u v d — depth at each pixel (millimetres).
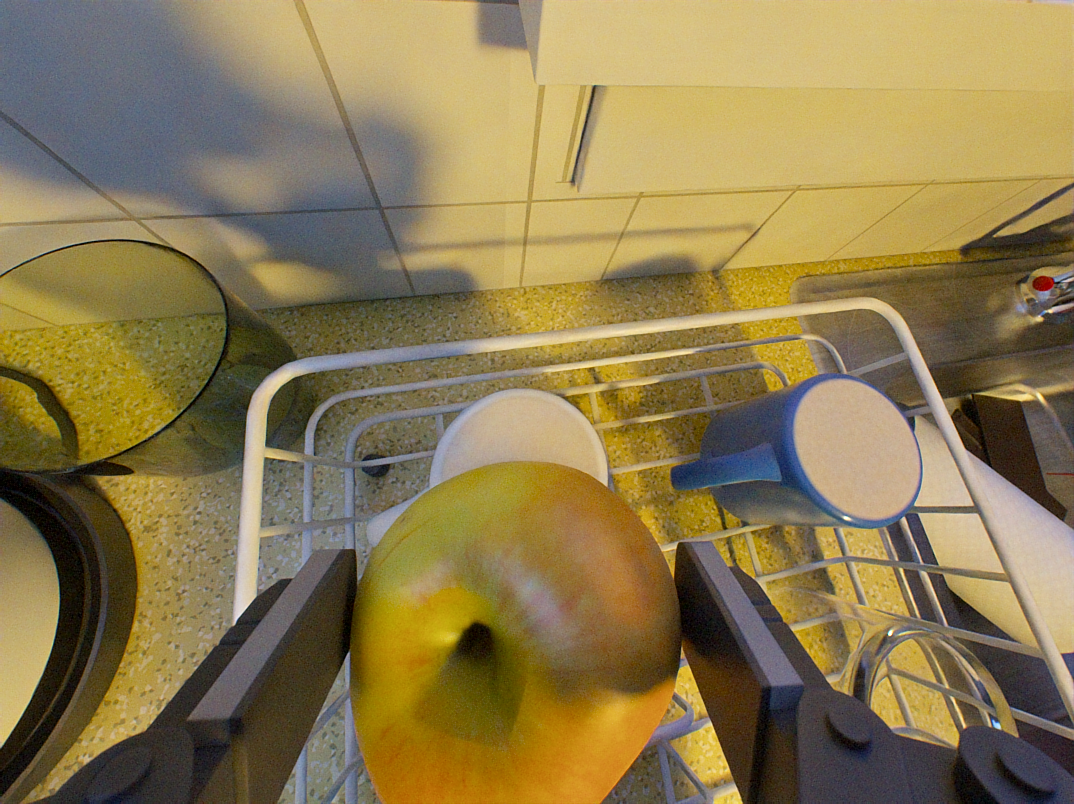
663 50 127
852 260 417
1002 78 163
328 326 313
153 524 255
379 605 82
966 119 234
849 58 142
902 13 130
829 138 228
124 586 234
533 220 267
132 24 134
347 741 217
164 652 236
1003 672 476
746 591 89
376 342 315
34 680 199
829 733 57
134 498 258
